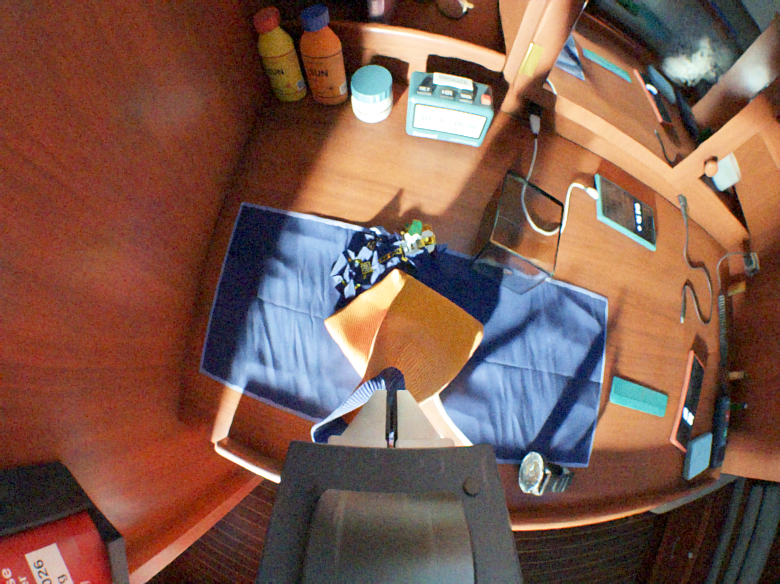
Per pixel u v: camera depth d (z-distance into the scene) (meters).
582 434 0.290
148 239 0.214
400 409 0.134
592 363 0.308
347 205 0.340
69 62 0.069
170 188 0.233
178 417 0.281
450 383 0.302
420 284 0.308
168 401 0.266
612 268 0.335
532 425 0.293
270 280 0.319
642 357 0.310
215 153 0.296
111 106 0.127
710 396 0.294
